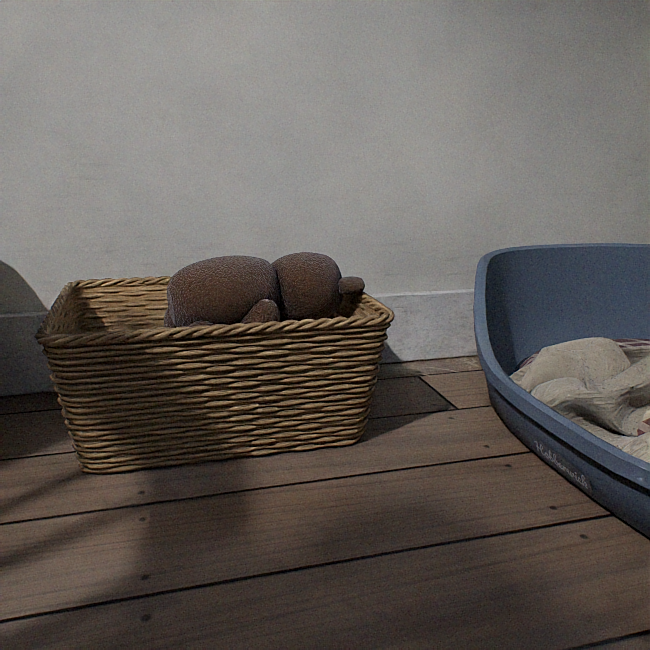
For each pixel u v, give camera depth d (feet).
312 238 3.102
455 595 1.606
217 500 2.027
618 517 1.962
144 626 1.489
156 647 1.427
